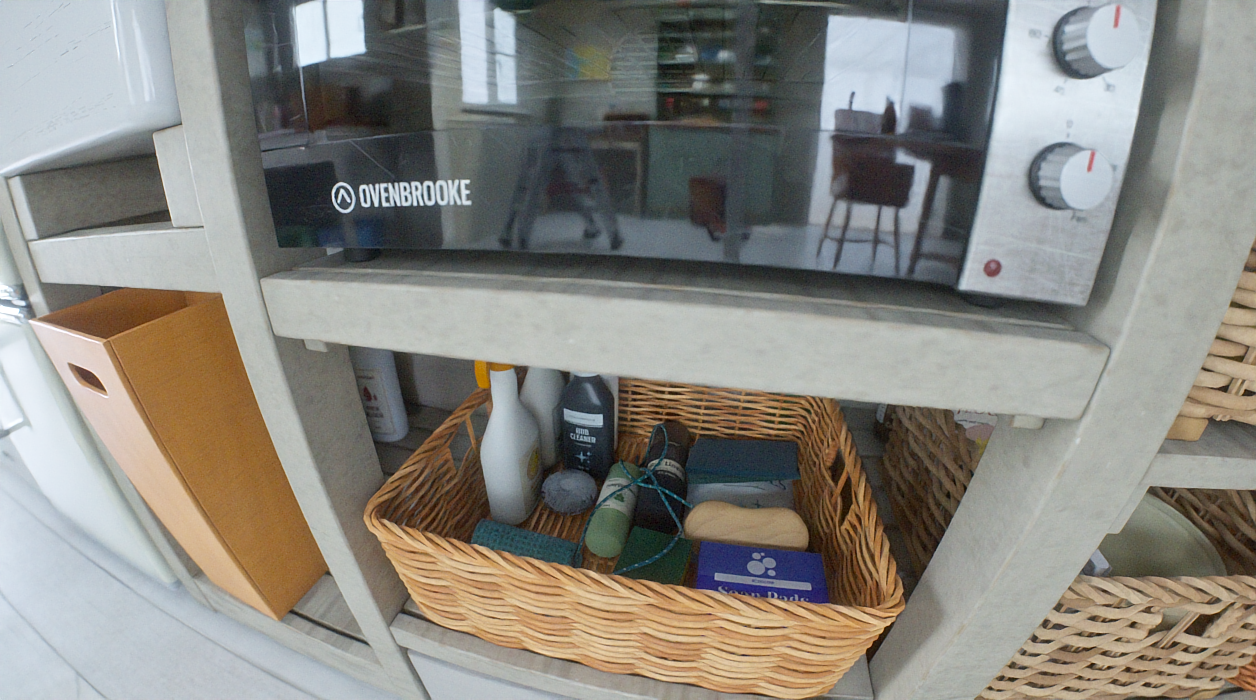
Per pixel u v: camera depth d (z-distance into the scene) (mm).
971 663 266
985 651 258
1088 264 167
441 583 378
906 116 164
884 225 184
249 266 260
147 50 202
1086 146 149
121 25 189
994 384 189
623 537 497
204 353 390
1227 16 99
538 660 401
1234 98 110
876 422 714
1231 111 112
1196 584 214
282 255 283
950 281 186
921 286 247
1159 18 126
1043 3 132
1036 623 239
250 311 276
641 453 694
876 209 183
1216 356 169
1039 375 181
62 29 196
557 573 325
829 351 203
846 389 208
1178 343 154
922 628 304
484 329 240
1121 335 163
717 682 363
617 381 645
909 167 172
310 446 323
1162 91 132
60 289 382
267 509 492
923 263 186
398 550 366
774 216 195
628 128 193
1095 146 147
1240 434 184
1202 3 104
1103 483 191
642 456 686
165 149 242
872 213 184
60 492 595
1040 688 292
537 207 217
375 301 249
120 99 208
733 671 344
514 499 530
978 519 263
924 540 454
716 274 258
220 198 244
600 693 379
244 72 227
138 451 384
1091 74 133
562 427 621
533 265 275
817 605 291
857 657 322
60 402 430
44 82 218
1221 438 183
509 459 507
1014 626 244
